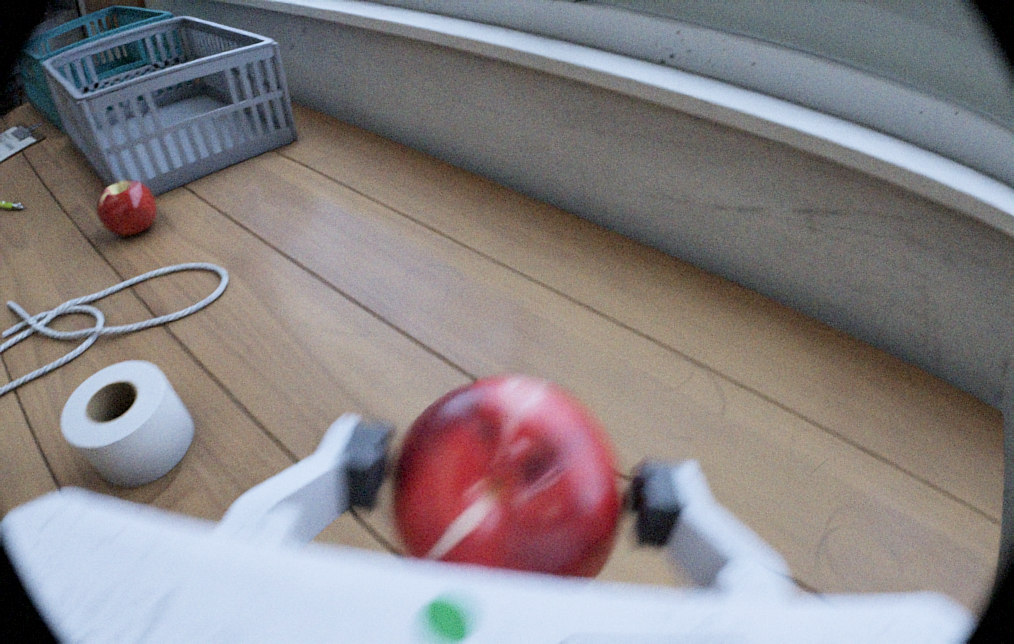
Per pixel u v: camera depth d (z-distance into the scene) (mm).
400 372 465
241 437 403
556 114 642
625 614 81
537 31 645
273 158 780
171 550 77
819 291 550
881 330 525
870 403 459
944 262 446
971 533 355
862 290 517
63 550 71
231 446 396
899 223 457
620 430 428
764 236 558
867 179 456
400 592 79
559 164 683
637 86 525
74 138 762
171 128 657
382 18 696
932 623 81
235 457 389
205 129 697
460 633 74
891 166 413
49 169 755
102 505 82
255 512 96
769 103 492
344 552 340
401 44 739
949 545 349
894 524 365
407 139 852
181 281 547
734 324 535
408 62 751
